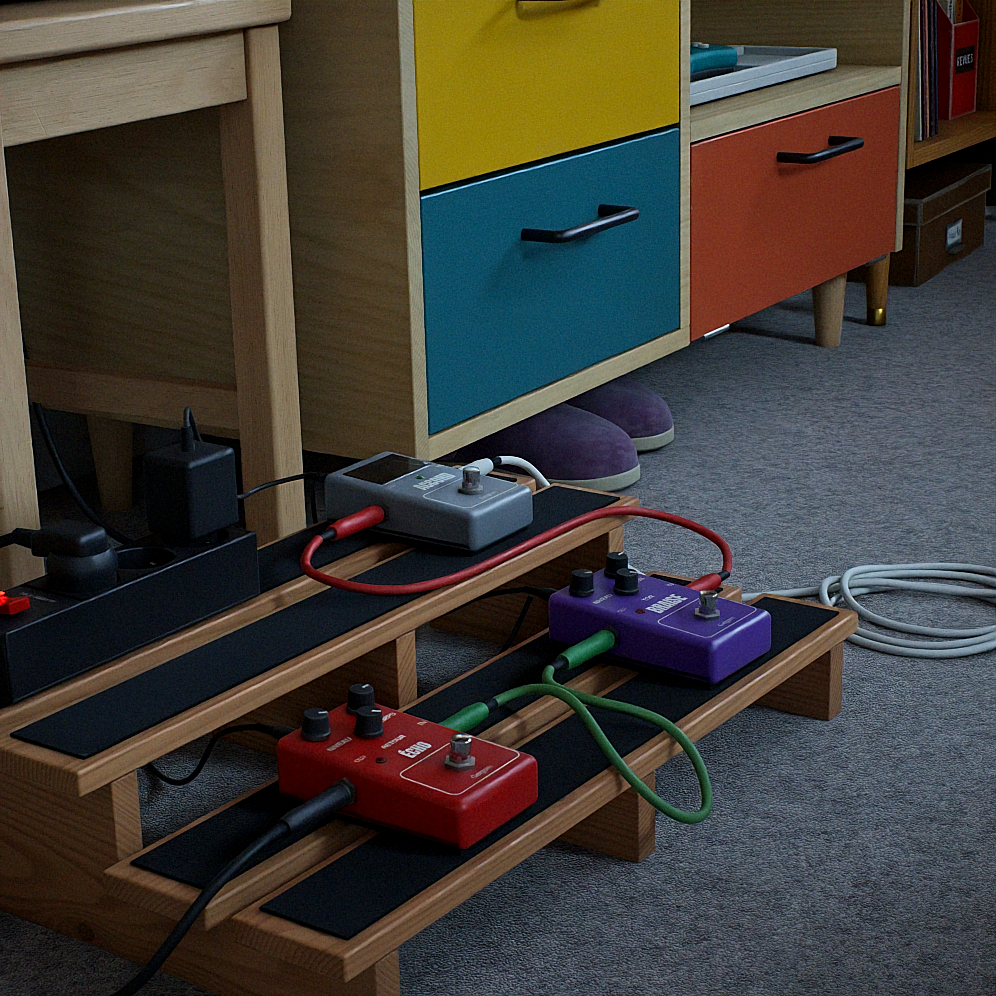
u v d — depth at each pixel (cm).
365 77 147.6
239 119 144.0
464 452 185.1
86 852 106.9
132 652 117.3
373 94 147.6
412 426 153.8
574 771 112.2
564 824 108.5
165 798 125.3
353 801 105.6
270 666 114.3
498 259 160.3
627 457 180.7
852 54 224.9
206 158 157.4
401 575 127.8
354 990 97.8
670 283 184.8
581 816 109.8
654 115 177.9
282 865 103.6
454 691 123.1
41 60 124.9
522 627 146.3
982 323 238.9
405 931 98.2
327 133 150.7
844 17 224.3
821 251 211.5
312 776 107.1
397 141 147.6
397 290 151.2
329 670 117.3
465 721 113.2
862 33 223.7
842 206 214.4
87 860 107.0
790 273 205.9
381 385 154.3
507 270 161.6
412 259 150.3
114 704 109.8
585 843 117.6
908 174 273.0
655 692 122.2
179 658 115.7
